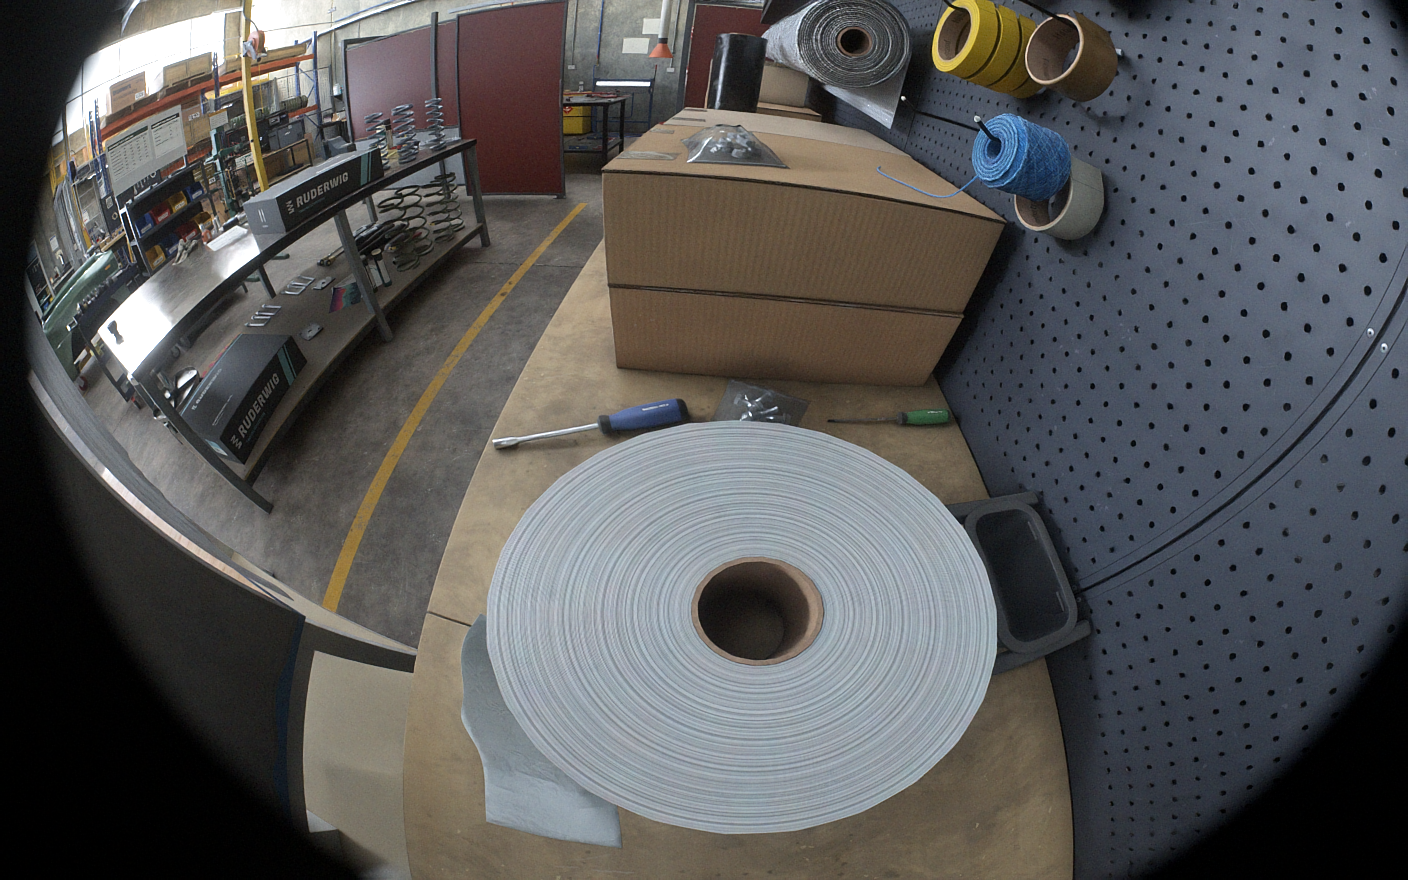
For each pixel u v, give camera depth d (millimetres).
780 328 492
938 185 492
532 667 154
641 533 250
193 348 1062
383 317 1576
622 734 130
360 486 1004
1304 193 89
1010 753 154
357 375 1415
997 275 467
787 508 282
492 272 2295
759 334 498
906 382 567
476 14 2152
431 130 2810
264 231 858
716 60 818
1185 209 201
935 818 107
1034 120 376
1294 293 109
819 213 398
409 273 1830
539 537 231
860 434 490
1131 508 226
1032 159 264
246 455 696
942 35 367
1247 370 146
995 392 451
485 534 309
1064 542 288
